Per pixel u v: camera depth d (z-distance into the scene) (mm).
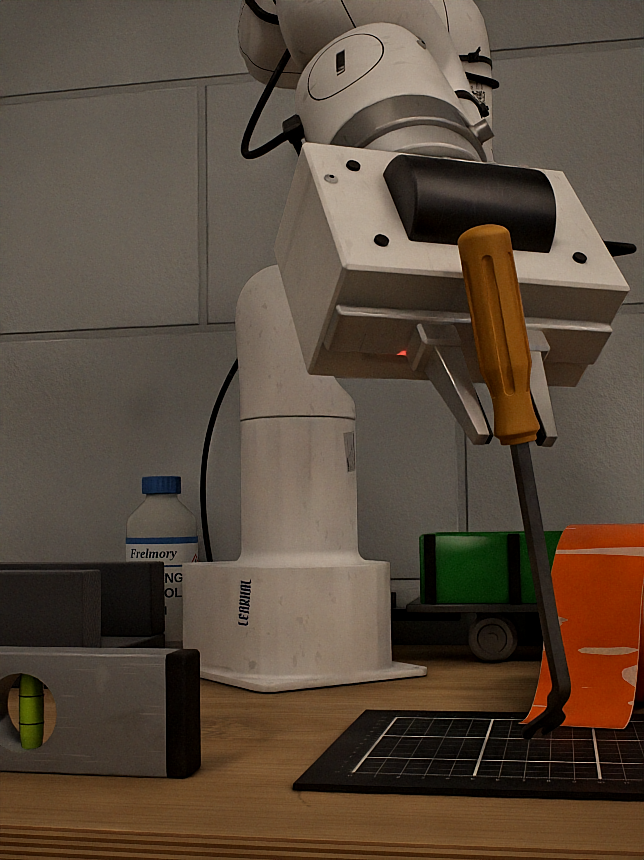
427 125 526
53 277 1065
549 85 985
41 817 426
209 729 599
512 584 824
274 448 771
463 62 786
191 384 1032
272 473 771
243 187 1034
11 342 1070
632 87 971
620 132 971
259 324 779
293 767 507
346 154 501
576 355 501
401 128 524
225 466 1021
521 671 798
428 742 542
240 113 1039
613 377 960
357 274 449
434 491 984
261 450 776
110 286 1054
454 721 595
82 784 479
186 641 810
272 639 741
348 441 788
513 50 993
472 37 788
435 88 547
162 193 1049
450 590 835
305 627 739
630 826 402
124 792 464
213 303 1033
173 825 414
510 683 743
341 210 470
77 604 745
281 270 526
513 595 824
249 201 1032
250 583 749
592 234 507
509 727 576
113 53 1067
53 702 692
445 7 784
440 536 839
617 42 976
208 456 1025
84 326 1056
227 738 574
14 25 1090
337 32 616
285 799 450
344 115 544
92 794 461
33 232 1072
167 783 479
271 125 1032
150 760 489
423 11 638
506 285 436
